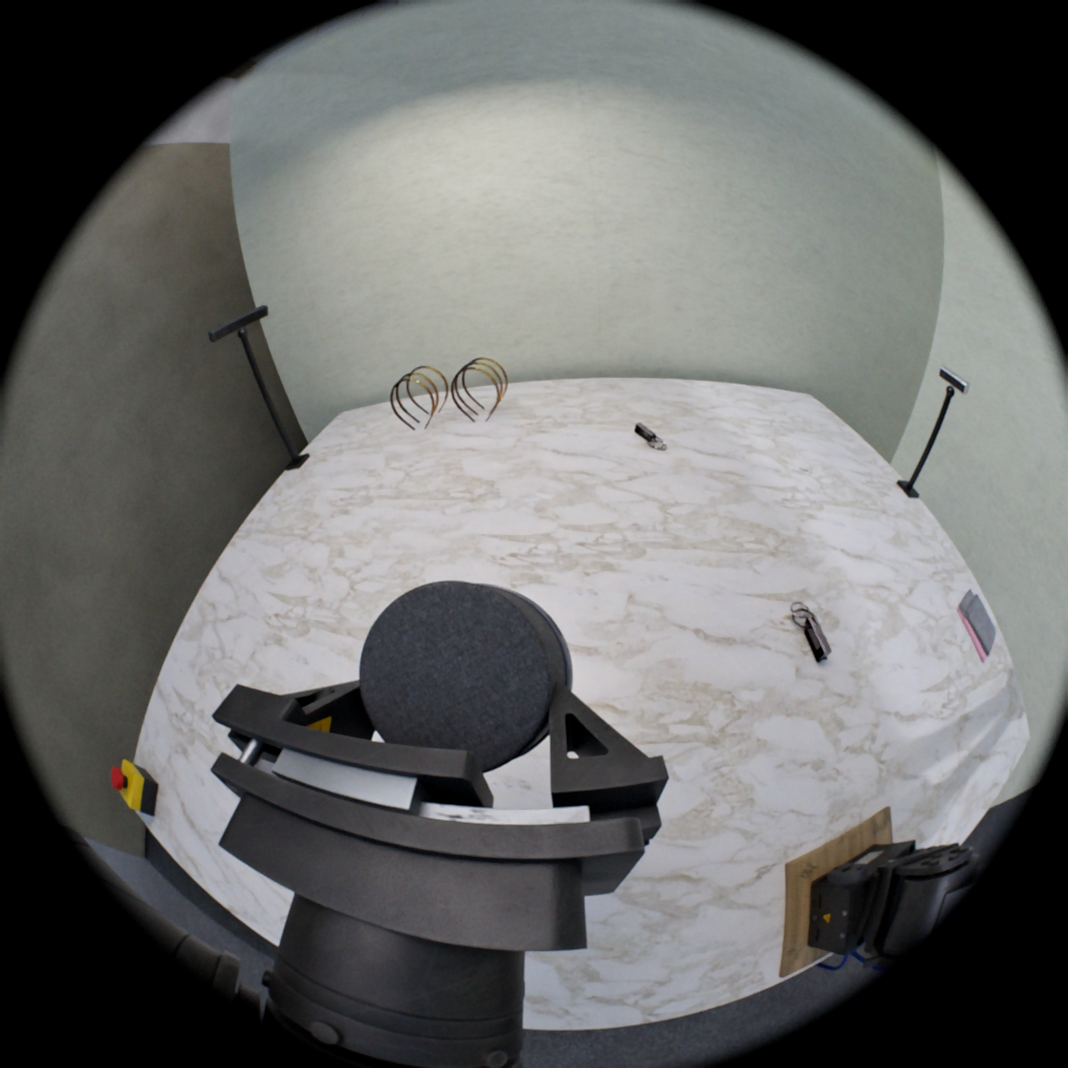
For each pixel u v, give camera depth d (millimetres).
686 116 309
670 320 834
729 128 300
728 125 292
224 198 703
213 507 1542
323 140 316
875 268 474
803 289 656
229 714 60
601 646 352
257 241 521
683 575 407
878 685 239
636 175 506
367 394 1019
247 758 52
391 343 894
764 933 90
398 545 495
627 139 416
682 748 260
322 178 430
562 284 780
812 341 782
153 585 1010
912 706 197
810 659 293
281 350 846
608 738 85
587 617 381
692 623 357
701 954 95
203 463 1427
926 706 185
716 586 389
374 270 710
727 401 794
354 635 383
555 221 637
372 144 383
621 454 618
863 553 383
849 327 693
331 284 716
